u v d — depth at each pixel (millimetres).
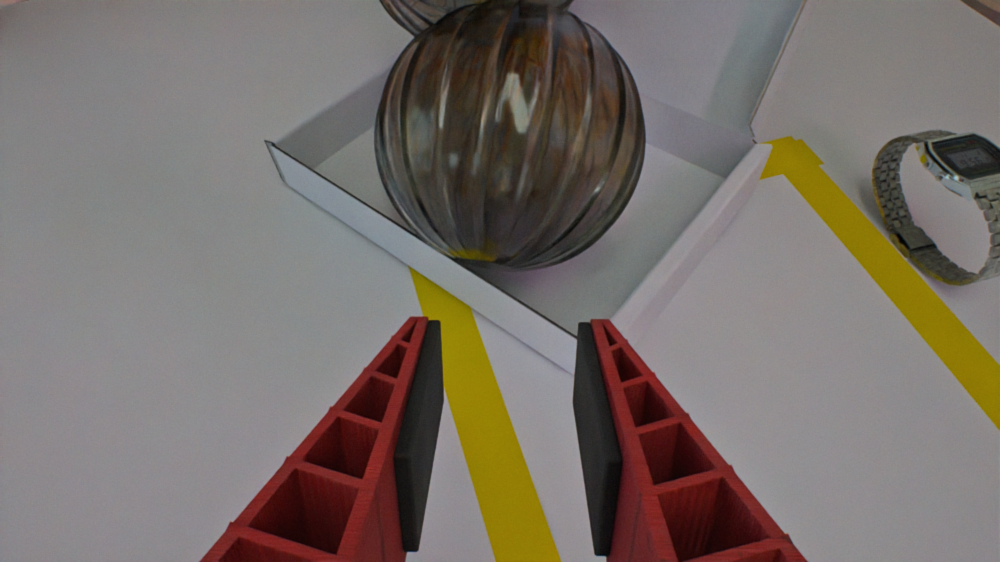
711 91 301
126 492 238
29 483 242
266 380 266
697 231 263
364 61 416
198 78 414
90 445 251
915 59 390
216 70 419
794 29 245
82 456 248
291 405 258
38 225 334
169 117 388
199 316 289
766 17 272
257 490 236
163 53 437
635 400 78
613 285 285
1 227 334
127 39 453
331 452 69
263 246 315
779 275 288
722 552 50
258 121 381
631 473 62
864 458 232
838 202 315
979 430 236
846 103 365
